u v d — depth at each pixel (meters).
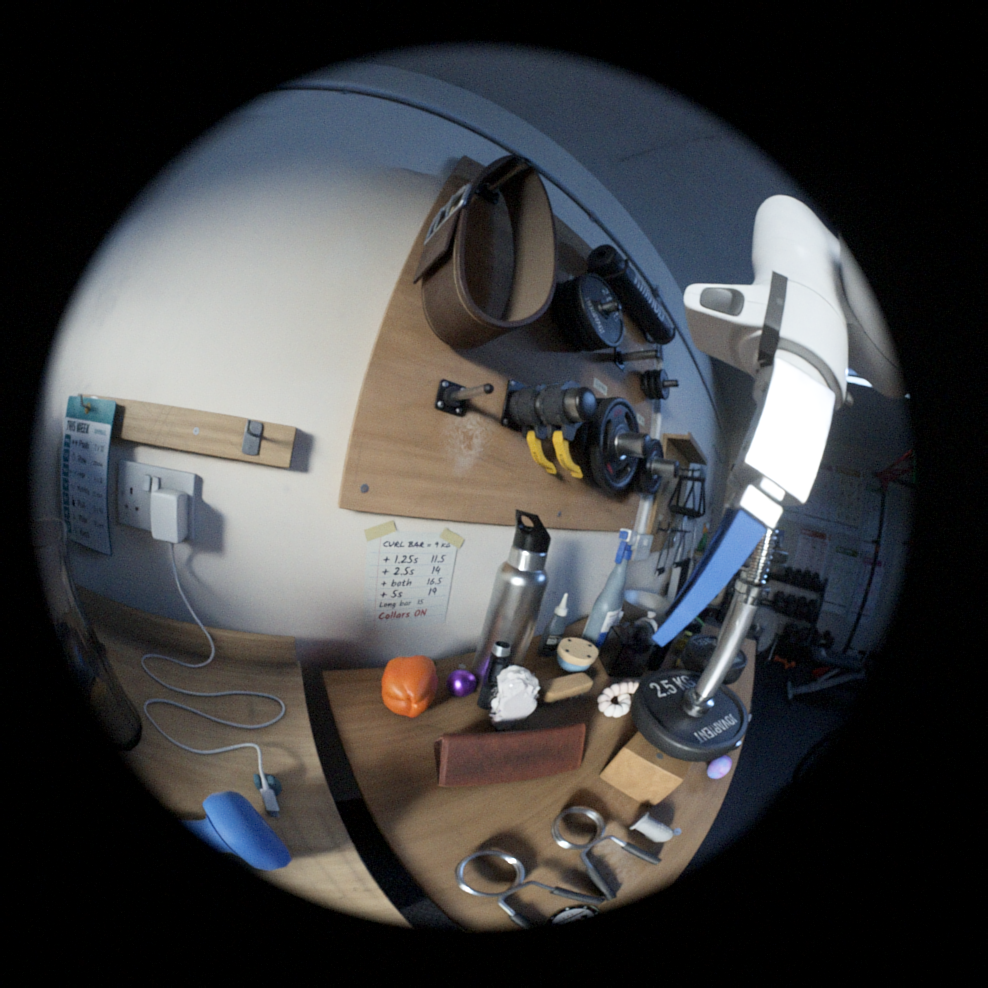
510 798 0.158
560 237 0.467
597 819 0.109
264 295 0.236
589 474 0.534
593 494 0.622
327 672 0.306
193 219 0.108
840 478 1.094
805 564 1.440
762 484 0.074
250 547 0.282
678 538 1.237
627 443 0.498
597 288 0.433
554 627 0.465
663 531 0.991
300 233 0.231
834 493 1.173
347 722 0.230
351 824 0.345
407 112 0.195
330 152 0.183
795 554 1.604
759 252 0.063
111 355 0.101
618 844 0.068
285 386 0.283
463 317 0.281
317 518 0.331
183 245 0.122
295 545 0.317
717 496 2.060
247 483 0.273
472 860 0.074
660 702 0.194
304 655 0.331
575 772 0.192
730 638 0.165
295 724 0.181
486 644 0.347
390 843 0.083
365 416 0.331
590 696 0.347
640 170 0.425
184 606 0.219
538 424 0.415
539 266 0.330
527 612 0.332
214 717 0.125
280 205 0.192
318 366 0.301
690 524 1.380
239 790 0.064
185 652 0.178
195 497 0.230
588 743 0.241
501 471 0.461
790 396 0.060
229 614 0.264
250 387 0.257
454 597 0.470
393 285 0.329
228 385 0.239
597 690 0.362
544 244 0.316
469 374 0.402
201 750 0.076
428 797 0.151
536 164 0.391
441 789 0.165
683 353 1.030
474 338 0.323
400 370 0.345
